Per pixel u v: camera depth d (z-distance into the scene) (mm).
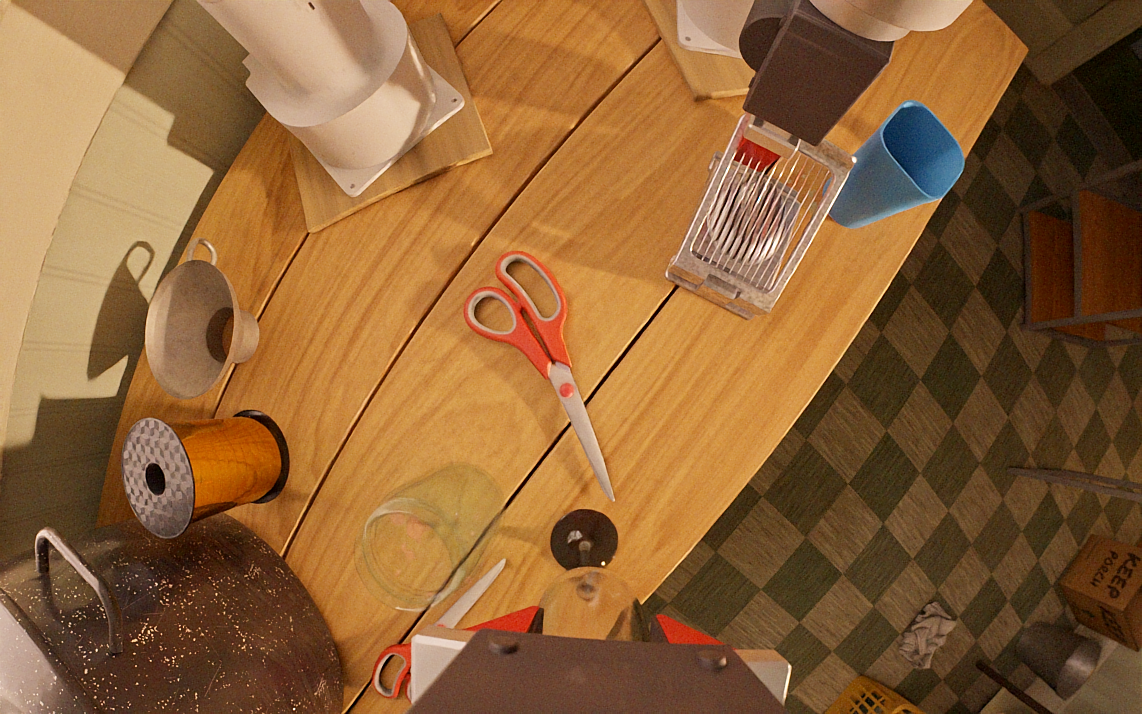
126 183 239
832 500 1157
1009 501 1073
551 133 279
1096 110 690
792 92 133
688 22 232
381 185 290
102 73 156
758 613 1252
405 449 341
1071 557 1069
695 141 269
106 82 162
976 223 905
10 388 230
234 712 235
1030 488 1051
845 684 1276
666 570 340
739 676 69
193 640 234
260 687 267
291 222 311
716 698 61
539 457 333
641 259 294
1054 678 949
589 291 303
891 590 1190
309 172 292
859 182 211
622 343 309
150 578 237
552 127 278
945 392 1042
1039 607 1128
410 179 288
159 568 250
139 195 258
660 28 240
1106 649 959
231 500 296
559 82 268
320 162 285
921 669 1236
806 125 147
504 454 334
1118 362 890
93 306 283
